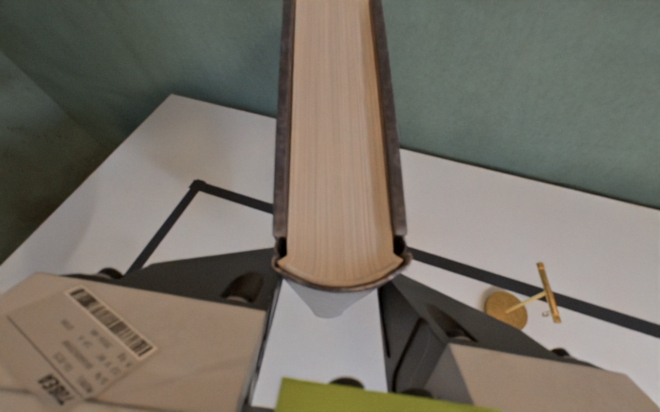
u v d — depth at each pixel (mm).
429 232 451
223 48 569
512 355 62
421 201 481
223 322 53
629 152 440
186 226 477
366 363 363
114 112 965
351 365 363
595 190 517
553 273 410
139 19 590
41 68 907
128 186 525
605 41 344
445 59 429
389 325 99
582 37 349
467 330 73
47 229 486
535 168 526
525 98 432
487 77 428
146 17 578
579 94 401
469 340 67
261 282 77
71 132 1154
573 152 474
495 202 474
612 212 455
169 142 578
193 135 585
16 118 991
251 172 529
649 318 375
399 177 80
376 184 82
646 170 453
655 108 381
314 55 99
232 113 614
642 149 429
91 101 962
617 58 353
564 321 378
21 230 1097
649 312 379
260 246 452
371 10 109
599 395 57
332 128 88
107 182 532
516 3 346
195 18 536
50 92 1023
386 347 97
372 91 94
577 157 478
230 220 479
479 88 446
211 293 63
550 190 481
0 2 714
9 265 454
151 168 545
